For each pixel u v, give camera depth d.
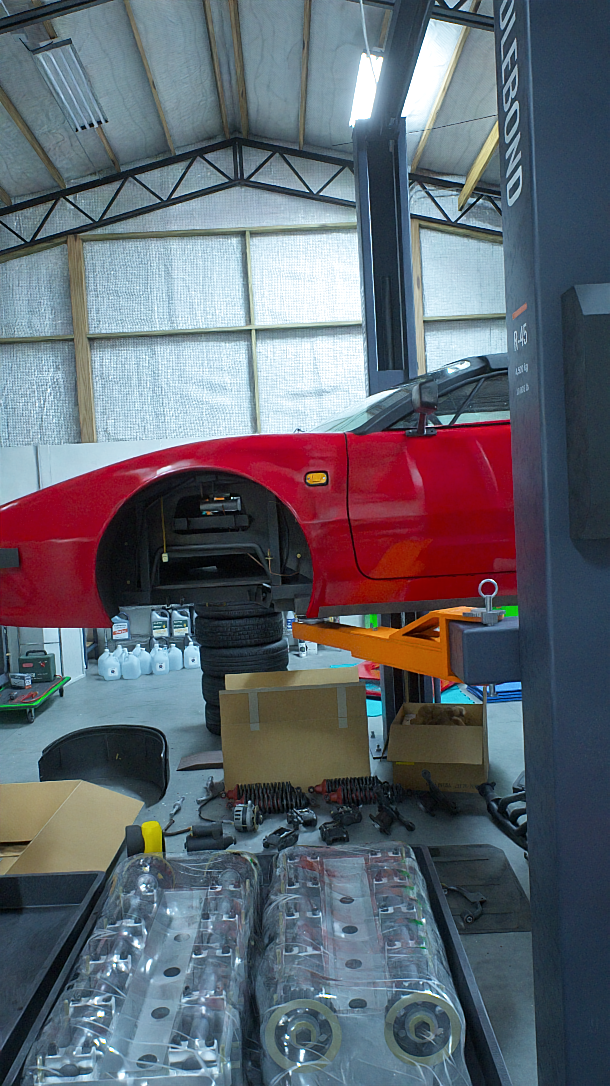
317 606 2.527
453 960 1.289
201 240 8.588
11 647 7.025
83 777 4.682
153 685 7.152
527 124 1.629
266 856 1.650
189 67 7.111
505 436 2.526
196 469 2.497
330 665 7.545
